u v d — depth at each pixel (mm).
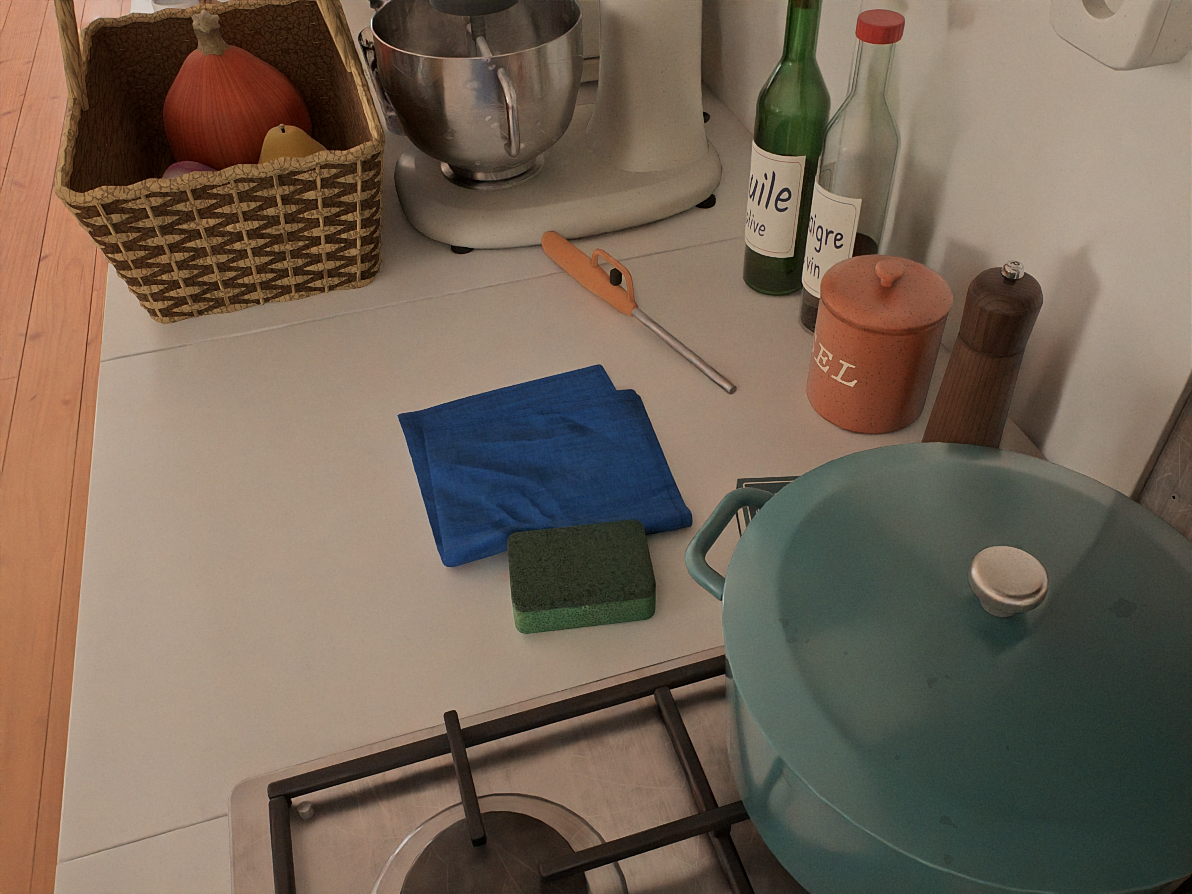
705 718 615
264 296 940
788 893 538
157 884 556
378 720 627
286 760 608
